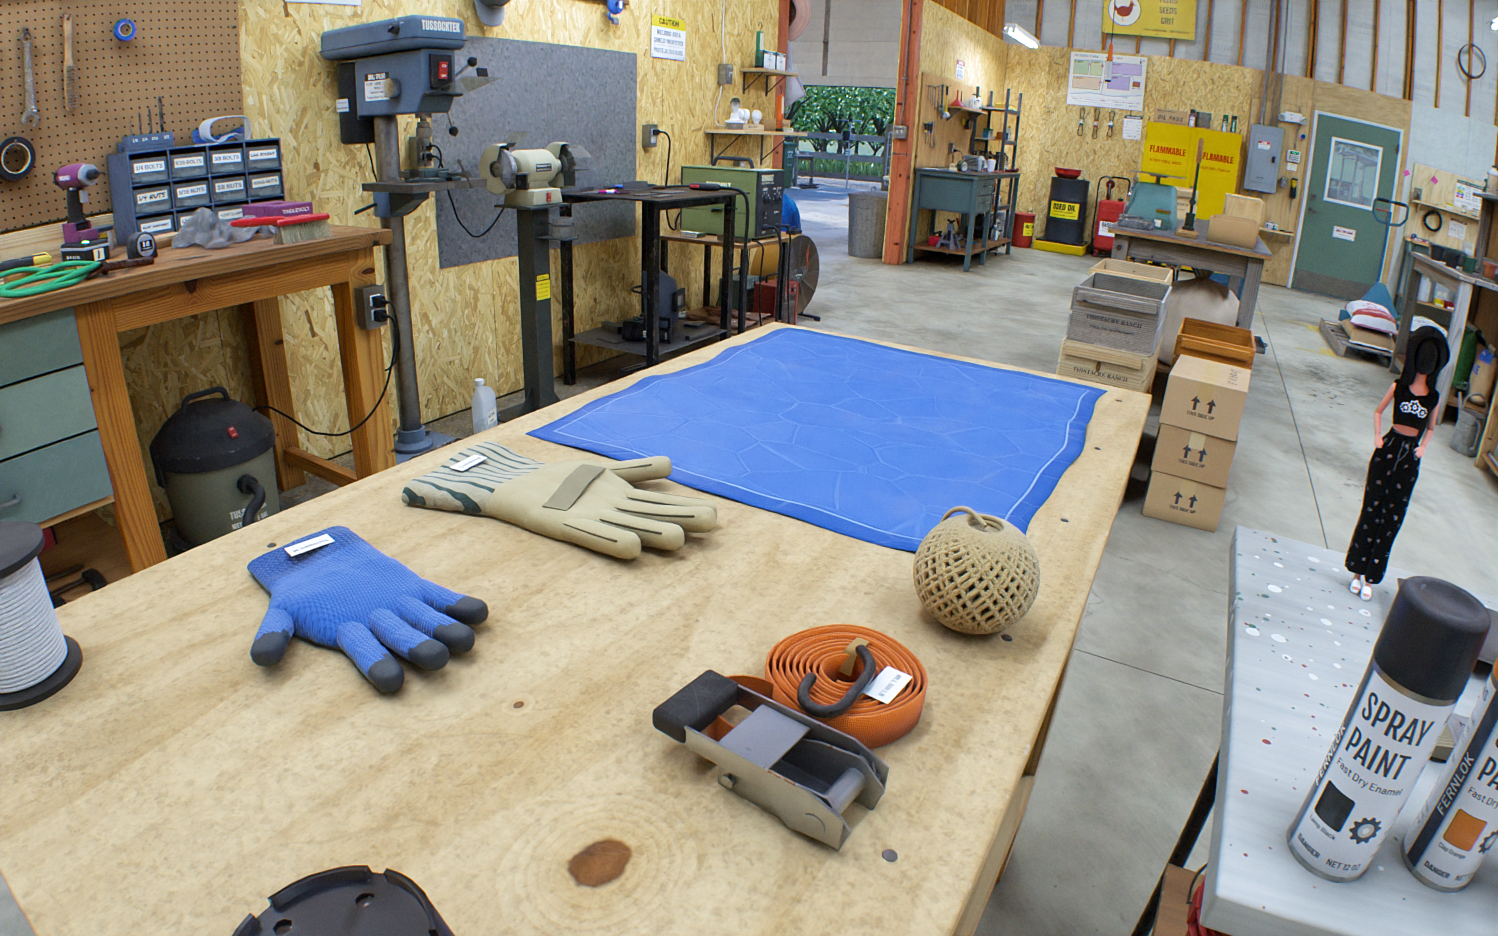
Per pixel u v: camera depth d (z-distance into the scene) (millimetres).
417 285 3067
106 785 365
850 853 364
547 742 427
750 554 625
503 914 326
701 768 414
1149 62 8453
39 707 411
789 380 1042
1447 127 6738
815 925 327
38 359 1435
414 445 2889
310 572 544
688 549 629
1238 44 7888
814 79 10706
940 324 5279
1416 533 2601
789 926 326
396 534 634
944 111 7679
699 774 410
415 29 2170
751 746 390
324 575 532
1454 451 3504
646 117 3971
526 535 641
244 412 2134
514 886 340
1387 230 5877
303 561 565
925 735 440
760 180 3945
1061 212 9122
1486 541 2540
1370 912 403
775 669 453
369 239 2049
